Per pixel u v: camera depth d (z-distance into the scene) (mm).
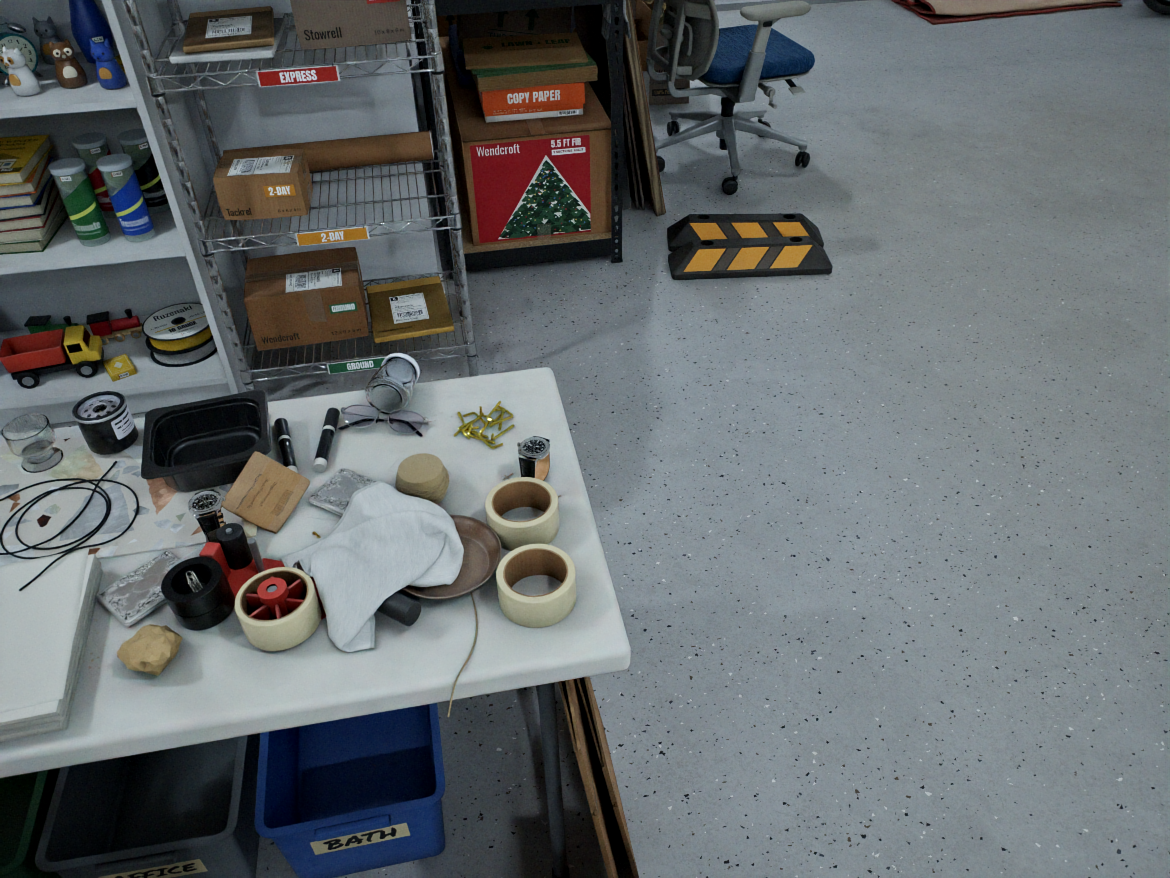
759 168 3928
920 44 5135
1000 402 2683
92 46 2125
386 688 1089
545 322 3042
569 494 1335
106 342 2758
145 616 1175
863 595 2142
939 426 2604
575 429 2618
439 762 1589
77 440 1440
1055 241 3407
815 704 1922
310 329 2649
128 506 1325
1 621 1127
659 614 2108
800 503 2377
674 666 1999
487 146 3026
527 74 3035
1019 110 4379
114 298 2832
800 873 1656
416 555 1202
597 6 3241
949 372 2798
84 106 2117
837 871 1658
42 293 2779
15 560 1248
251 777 1691
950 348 2895
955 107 4420
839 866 1664
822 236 3462
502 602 1154
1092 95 4512
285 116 2614
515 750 1851
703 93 3663
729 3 5758
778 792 1774
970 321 3009
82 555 1209
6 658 1085
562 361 2872
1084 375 2777
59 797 1550
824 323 3013
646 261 3339
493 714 1915
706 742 1858
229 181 2335
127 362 2657
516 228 3230
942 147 4066
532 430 1447
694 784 1789
